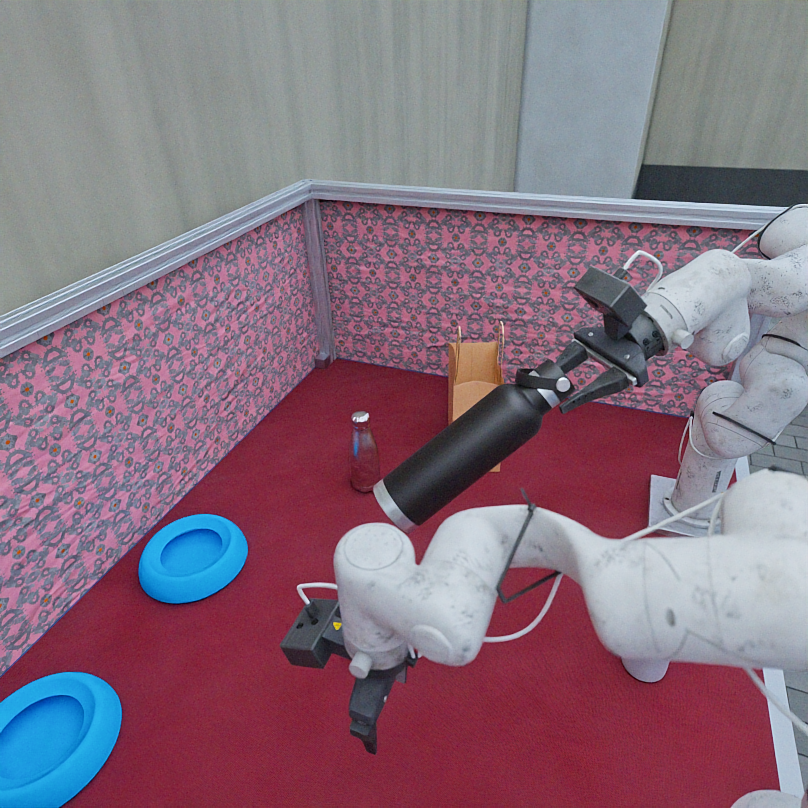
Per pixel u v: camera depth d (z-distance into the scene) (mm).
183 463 1378
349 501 1372
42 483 1035
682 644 391
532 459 1483
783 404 996
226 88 1433
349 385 1808
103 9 1101
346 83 1953
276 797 858
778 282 799
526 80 4208
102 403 1125
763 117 5188
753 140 5297
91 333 1074
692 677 993
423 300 1720
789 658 363
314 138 1832
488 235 1546
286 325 1697
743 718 936
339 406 1711
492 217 1517
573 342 740
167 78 1263
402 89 2368
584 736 917
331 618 636
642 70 3928
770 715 942
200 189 1410
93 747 884
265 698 981
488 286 1622
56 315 968
